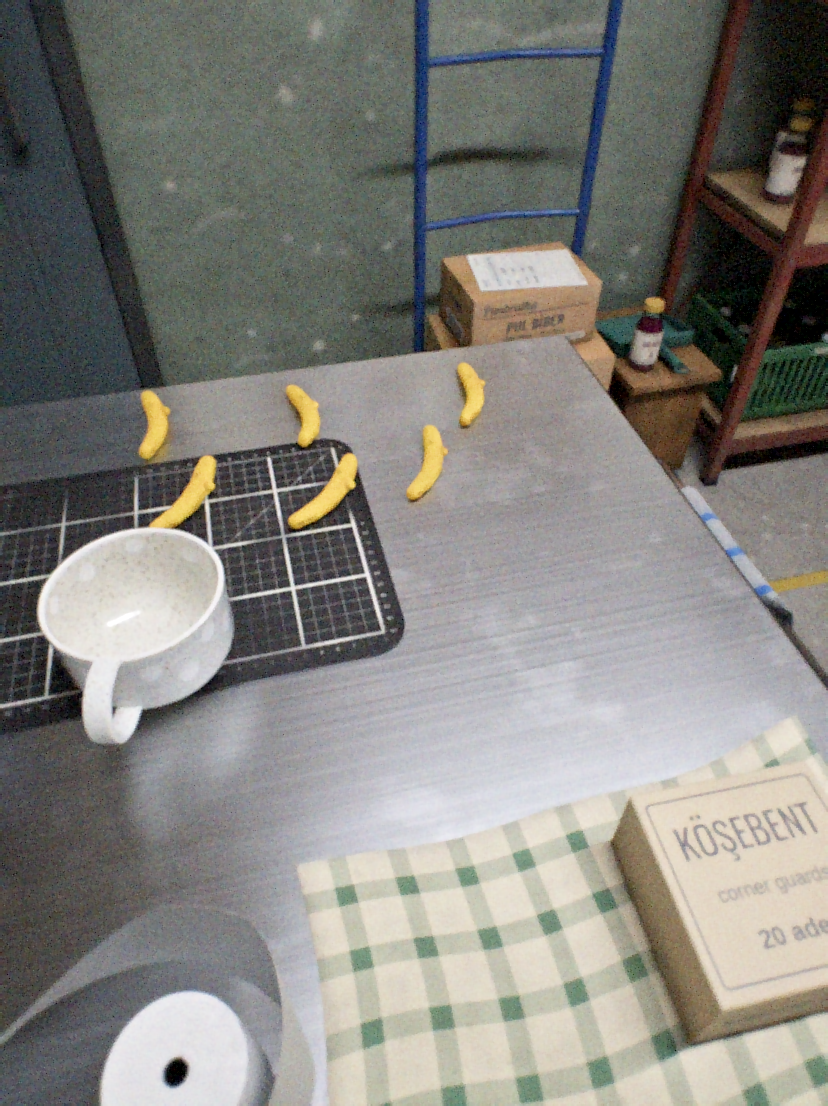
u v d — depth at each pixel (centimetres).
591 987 34.5
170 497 57.0
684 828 34.4
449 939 35.8
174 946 34.0
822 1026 33.5
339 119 155.2
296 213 165.8
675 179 182.0
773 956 30.7
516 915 36.6
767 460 204.2
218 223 163.3
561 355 71.7
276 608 49.6
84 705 37.3
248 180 158.9
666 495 58.0
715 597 50.9
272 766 42.1
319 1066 32.4
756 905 32.1
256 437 62.7
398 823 39.9
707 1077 32.2
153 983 34.6
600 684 46.0
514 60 155.6
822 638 162.4
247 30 141.1
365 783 41.5
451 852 38.7
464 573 52.3
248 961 33.3
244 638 47.9
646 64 162.4
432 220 174.3
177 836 39.4
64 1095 31.7
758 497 193.8
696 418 190.0
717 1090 31.8
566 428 63.8
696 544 54.4
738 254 200.8
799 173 163.1
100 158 148.3
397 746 43.0
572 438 62.9
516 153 168.6
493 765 42.2
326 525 55.0
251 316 179.5
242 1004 34.0
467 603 50.4
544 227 182.2
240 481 58.4
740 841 34.0
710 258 199.5
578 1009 33.9
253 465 59.7
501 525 55.6
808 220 149.3
